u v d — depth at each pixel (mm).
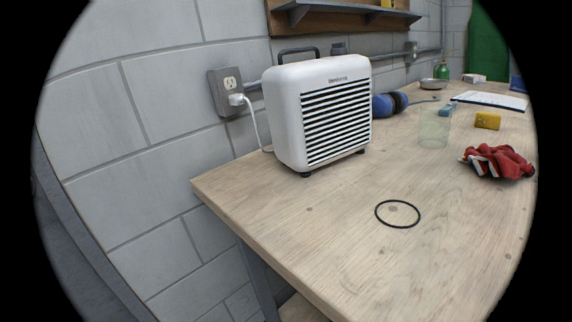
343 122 445
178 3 450
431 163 437
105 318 562
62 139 376
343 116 436
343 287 237
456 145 488
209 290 709
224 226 687
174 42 470
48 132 354
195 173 584
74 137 390
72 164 398
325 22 722
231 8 531
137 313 552
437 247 258
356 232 307
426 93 991
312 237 312
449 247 254
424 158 459
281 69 379
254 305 879
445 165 421
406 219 312
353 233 307
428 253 254
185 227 602
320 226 329
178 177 557
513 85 888
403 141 552
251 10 566
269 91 423
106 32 379
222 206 416
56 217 444
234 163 591
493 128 526
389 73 1126
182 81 505
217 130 595
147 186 511
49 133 356
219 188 481
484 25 1297
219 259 706
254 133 674
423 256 252
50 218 433
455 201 325
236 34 559
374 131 644
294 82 368
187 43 489
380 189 388
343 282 242
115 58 405
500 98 757
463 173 386
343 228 318
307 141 416
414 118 697
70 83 362
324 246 294
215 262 698
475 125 561
